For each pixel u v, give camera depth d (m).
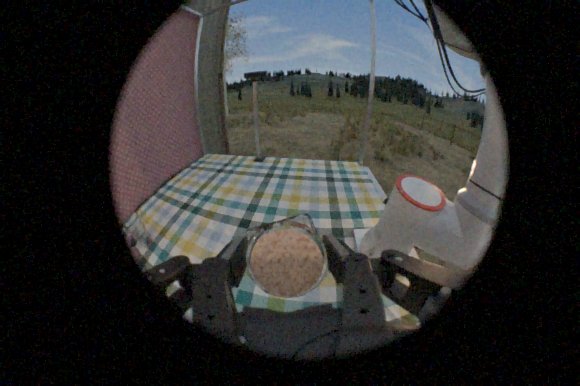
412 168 2.487
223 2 0.617
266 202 0.487
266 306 0.176
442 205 0.160
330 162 0.812
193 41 0.471
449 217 0.143
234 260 0.057
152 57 0.247
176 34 0.316
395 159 2.880
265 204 0.477
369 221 0.414
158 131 0.436
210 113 1.089
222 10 0.675
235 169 0.687
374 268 0.051
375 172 2.309
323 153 2.991
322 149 3.205
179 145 0.600
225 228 0.355
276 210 0.455
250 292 0.199
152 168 0.409
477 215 0.095
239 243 0.073
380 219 0.267
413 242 0.184
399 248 0.208
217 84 1.070
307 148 3.224
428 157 3.151
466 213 0.117
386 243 0.229
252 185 0.574
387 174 2.251
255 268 0.063
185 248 0.247
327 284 0.235
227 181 0.583
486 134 0.099
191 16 0.333
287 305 0.185
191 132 0.709
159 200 0.374
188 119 0.662
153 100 0.358
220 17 0.715
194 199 0.440
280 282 0.061
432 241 0.150
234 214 0.414
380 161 2.742
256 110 0.672
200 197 0.458
